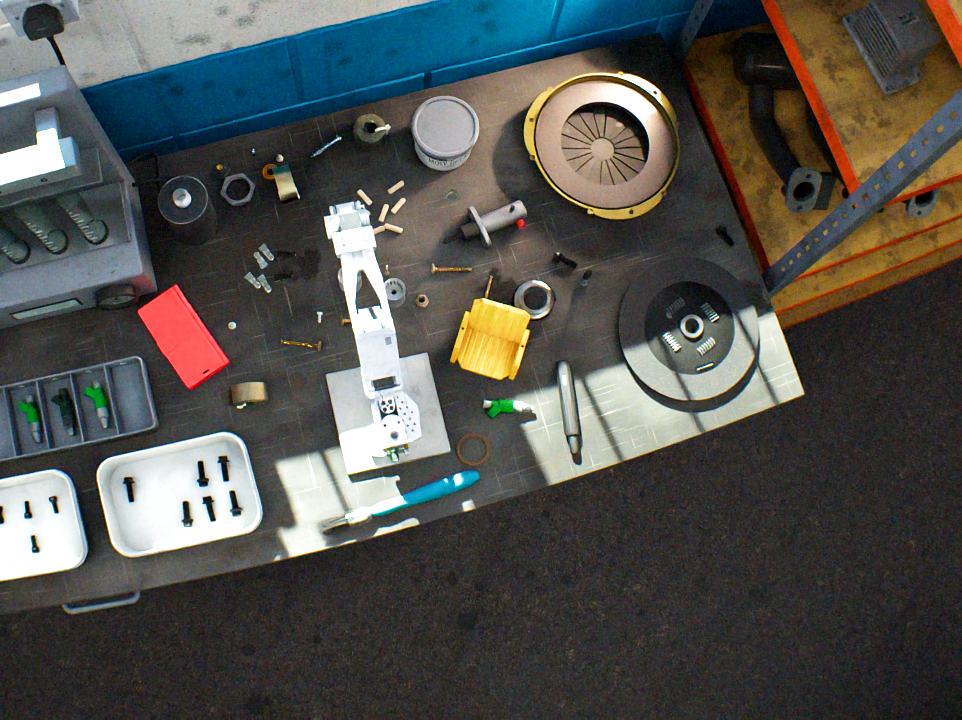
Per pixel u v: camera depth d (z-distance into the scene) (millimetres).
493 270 1583
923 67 1385
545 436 1473
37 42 1309
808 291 2010
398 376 1354
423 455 1447
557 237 1607
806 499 2262
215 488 1429
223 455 1451
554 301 1554
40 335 1525
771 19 1447
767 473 2293
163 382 1500
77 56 1371
